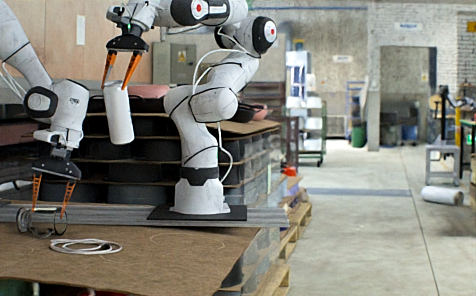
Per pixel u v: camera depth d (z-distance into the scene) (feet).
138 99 10.906
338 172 35.123
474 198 22.750
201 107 7.389
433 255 16.494
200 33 51.699
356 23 61.443
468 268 15.110
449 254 16.561
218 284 5.438
